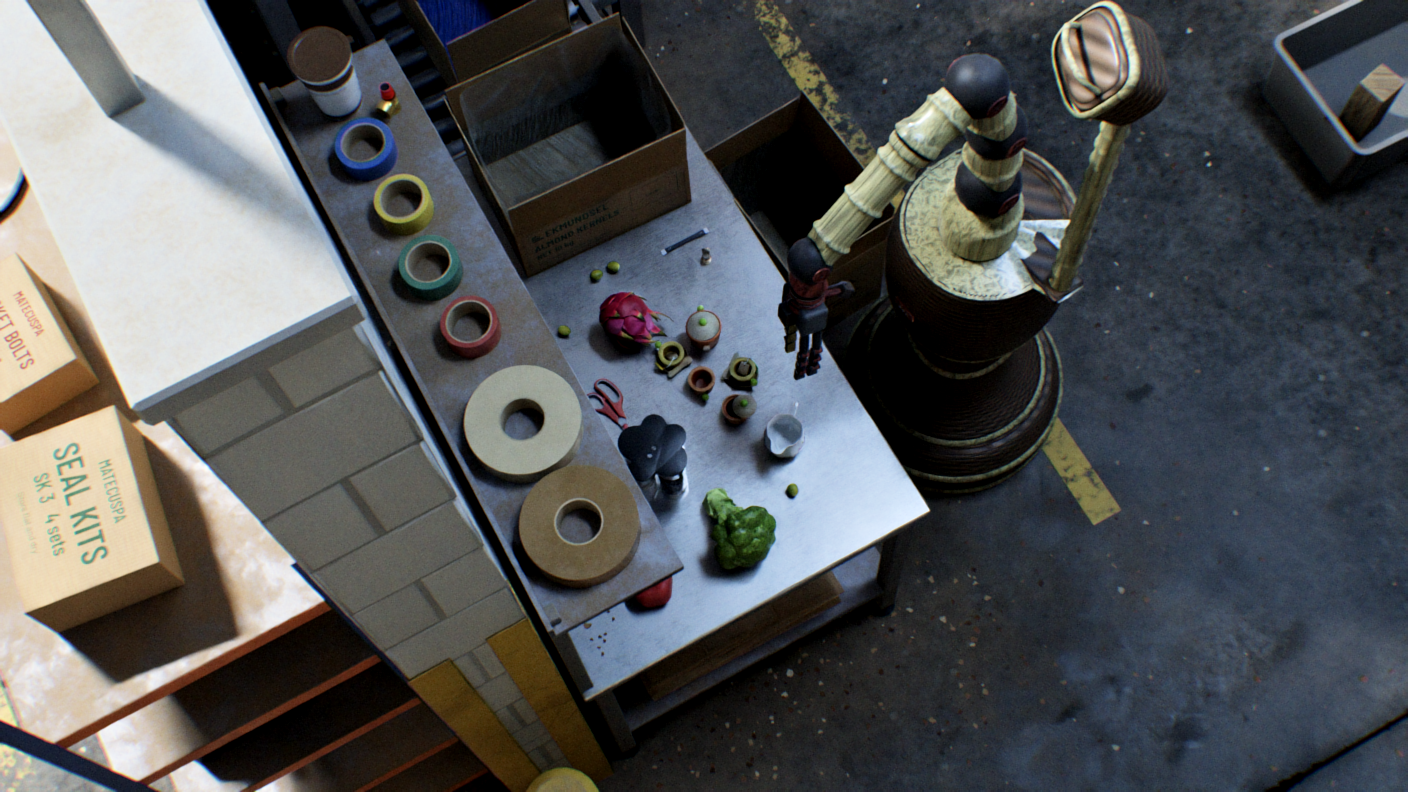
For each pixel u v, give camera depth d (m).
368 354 1.686
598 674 3.341
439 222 3.142
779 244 4.546
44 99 1.654
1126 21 2.623
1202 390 4.341
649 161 3.465
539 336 3.046
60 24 1.506
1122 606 4.146
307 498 1.905
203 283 1.571
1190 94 4.659
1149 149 4.603
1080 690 4.076
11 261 2.670
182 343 1.550
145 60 1.665
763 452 3.494
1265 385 4.337
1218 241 4.492
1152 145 4.607
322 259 1.574
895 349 4.137
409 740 3.563
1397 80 4.399
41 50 1.676
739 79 4.751
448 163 3.187
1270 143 4.591
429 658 2.609
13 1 1.699
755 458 3.490
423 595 2.363
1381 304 4.402
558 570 2.834
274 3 3.840
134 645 2.533
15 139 1.639
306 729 3.179
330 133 3.224
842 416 3.514
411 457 1.946
